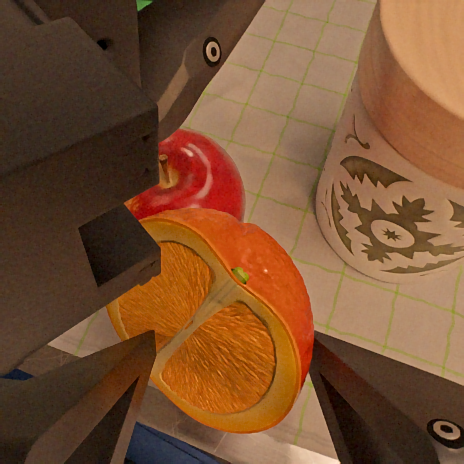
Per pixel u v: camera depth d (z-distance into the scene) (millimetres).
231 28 93
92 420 90
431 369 223
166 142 200
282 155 278
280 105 293
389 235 193
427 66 124
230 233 111
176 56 85
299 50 312
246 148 281
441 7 133
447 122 122
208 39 88
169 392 154
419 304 237
